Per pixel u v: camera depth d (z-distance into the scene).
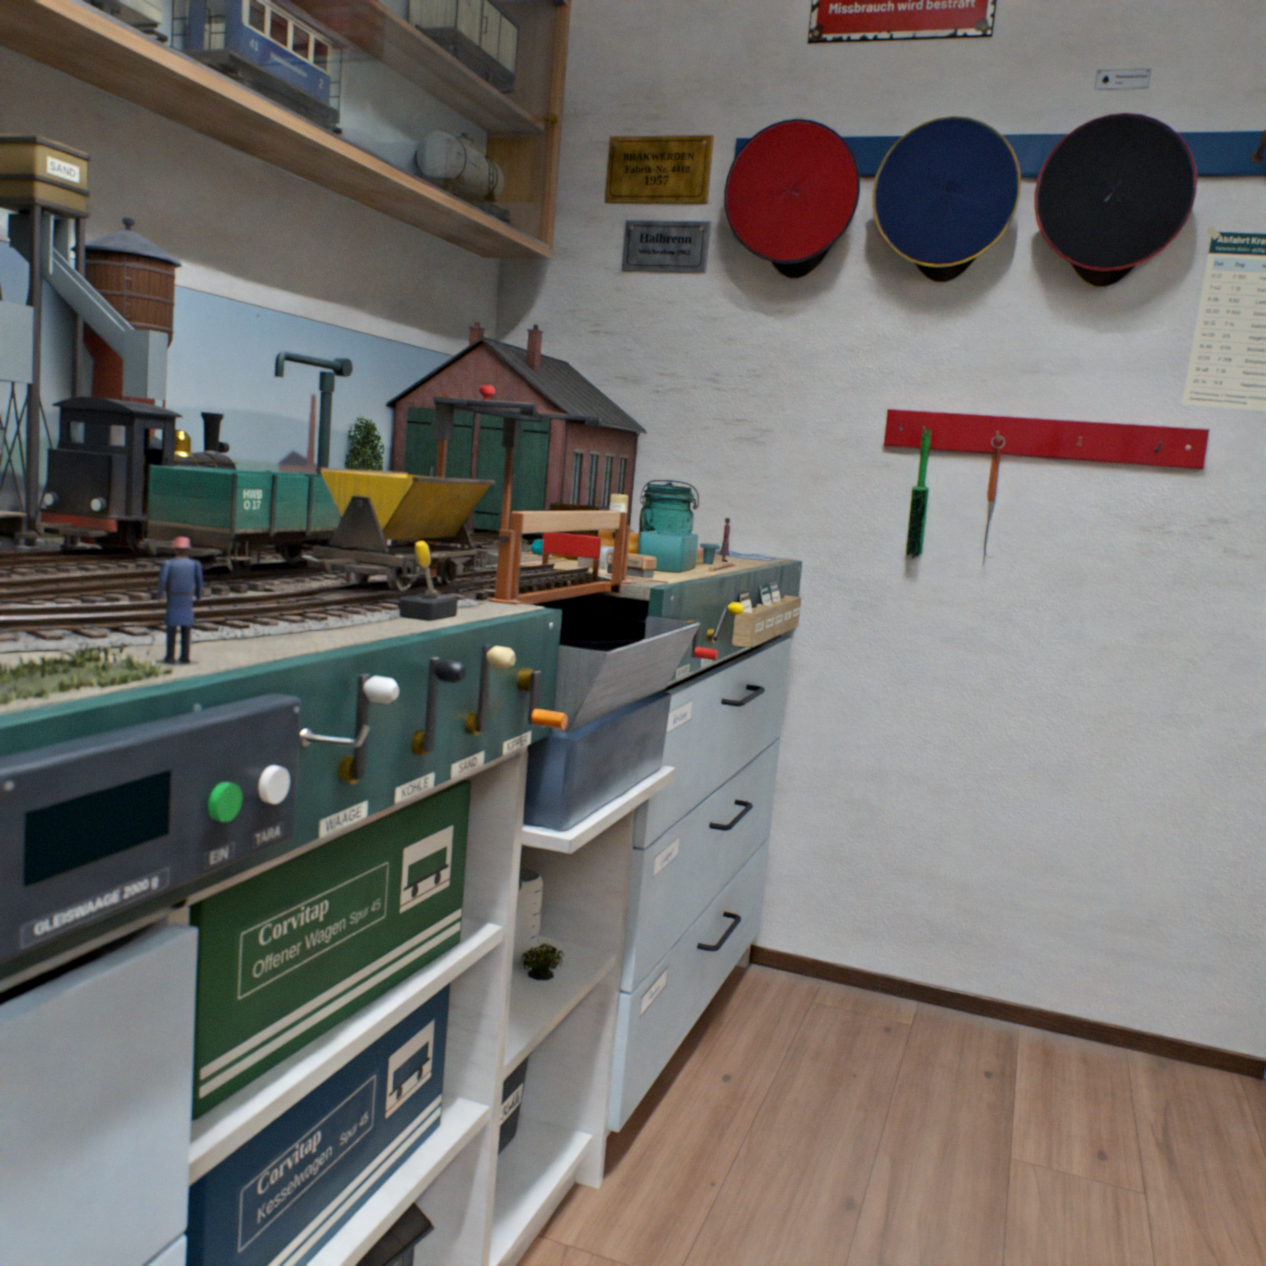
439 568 1.138
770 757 2.272
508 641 1.065
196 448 1.673
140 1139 0.686
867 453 2.258
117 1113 0.664
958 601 2.226
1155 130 1.939
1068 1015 2.221
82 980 0.630
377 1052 1.040
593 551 1.499
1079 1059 2.131
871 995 2.325
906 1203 1.651
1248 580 2.054
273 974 0.878
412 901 1.057
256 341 1.766
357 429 1.996
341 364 1.378
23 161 1.209
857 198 2.120
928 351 2.201
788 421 2.304
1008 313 2.146
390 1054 1.064
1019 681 2.202
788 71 2.239
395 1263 1.256
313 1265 0.971
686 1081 1.932
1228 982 2.128
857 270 2.231
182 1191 0.729
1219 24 1.988
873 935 2.345
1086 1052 2.161
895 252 2.204
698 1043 2.066
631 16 2.333
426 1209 1.274
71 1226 0.641
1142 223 1.963
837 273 2.244
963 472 2.200
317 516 1.175
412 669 0.907
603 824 1.280
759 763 2.183
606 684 1.223
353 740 0.770
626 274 2.388
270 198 1.764
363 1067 1.019
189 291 1.621
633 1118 1.808
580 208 2.408
